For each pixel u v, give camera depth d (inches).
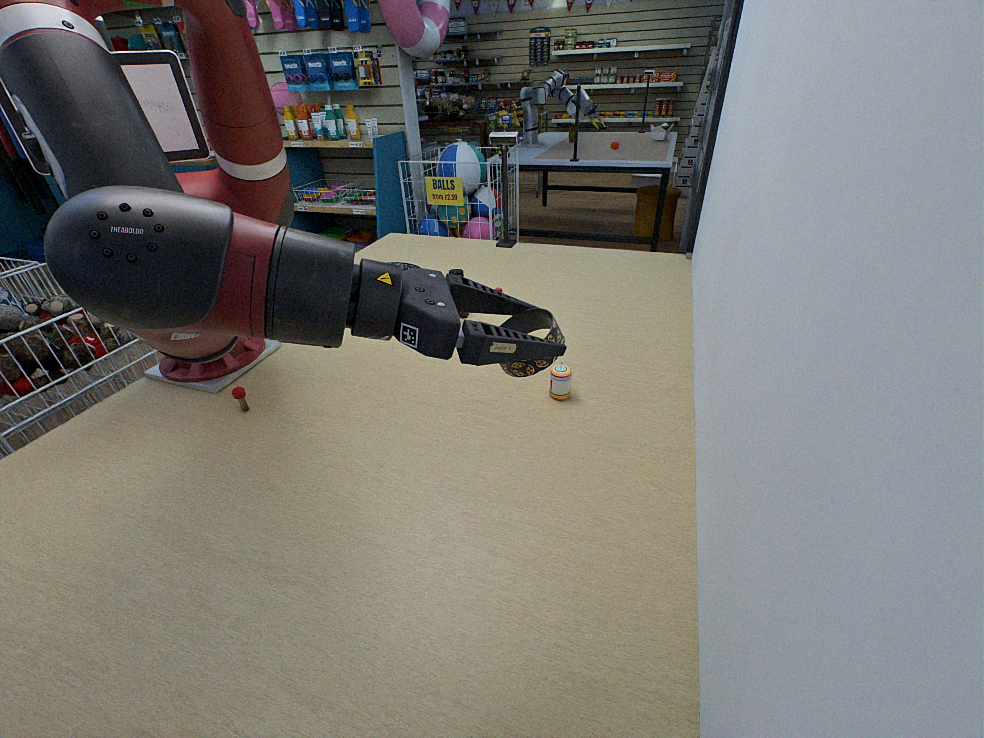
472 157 110.56
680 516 25.03
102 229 10.55
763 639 12.09
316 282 12.19
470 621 20.71
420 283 14.60
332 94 114.22
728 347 23.58
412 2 92.38
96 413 35.01
